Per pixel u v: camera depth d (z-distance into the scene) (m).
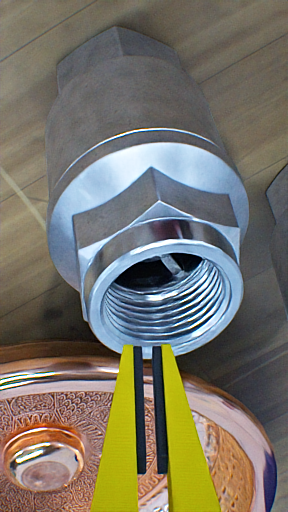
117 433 0.180
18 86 0.294
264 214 0.348
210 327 0.247
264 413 0.431
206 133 0.250
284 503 0.489
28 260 0.344
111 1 0.279
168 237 0.224
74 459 0.412
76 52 0.286
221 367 0.403
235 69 0.303
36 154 0.313
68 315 0.366
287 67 0.306
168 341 0.250
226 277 0.236
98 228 0.234
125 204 0.233
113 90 0.255
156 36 0.290
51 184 0.256
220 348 0.394
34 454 0.405
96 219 0.236
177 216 0.229
